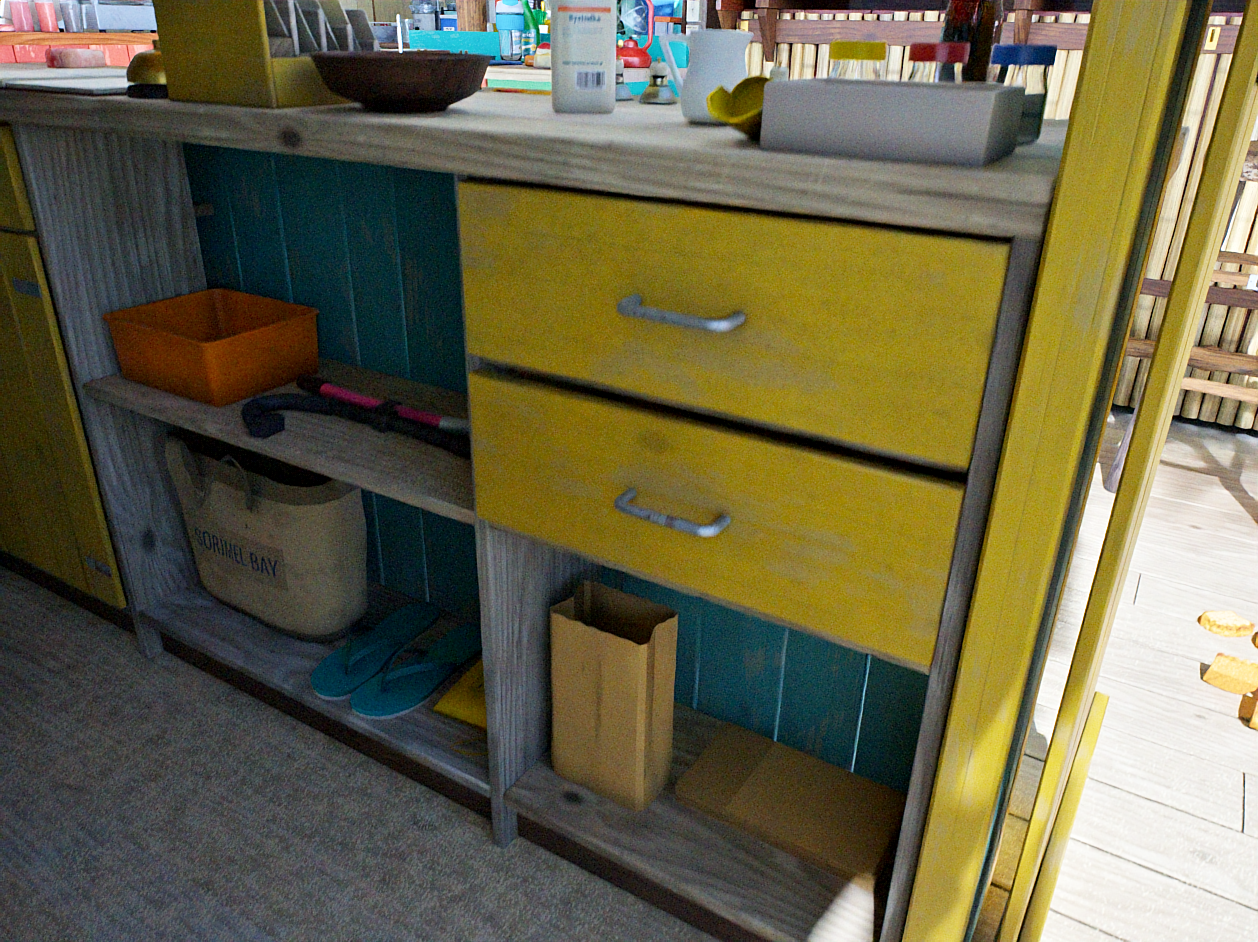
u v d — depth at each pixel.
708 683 1.356
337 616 1.483
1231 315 2.541
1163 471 2.413
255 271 1.559
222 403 1.330
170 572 1.625
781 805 1.179
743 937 1.119
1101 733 1.498
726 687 1.340
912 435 0.737
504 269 0.891
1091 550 2.034
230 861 1.240
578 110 1.024
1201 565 1.984
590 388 1.142
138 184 1.417
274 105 1.010
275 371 1.393
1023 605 0.724
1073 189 0.606
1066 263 0.623
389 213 1.357
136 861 1.237
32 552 1.687
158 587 1.612
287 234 1.486
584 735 1.196
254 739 1.451
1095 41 0.571
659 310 0.778
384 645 1.448
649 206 0.786
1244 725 1.523
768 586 0.861
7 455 1.600
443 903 1.186
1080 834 1.308
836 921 1.056
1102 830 1.315
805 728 1.291
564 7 0.980
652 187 0.774
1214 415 2.648
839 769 1.239
